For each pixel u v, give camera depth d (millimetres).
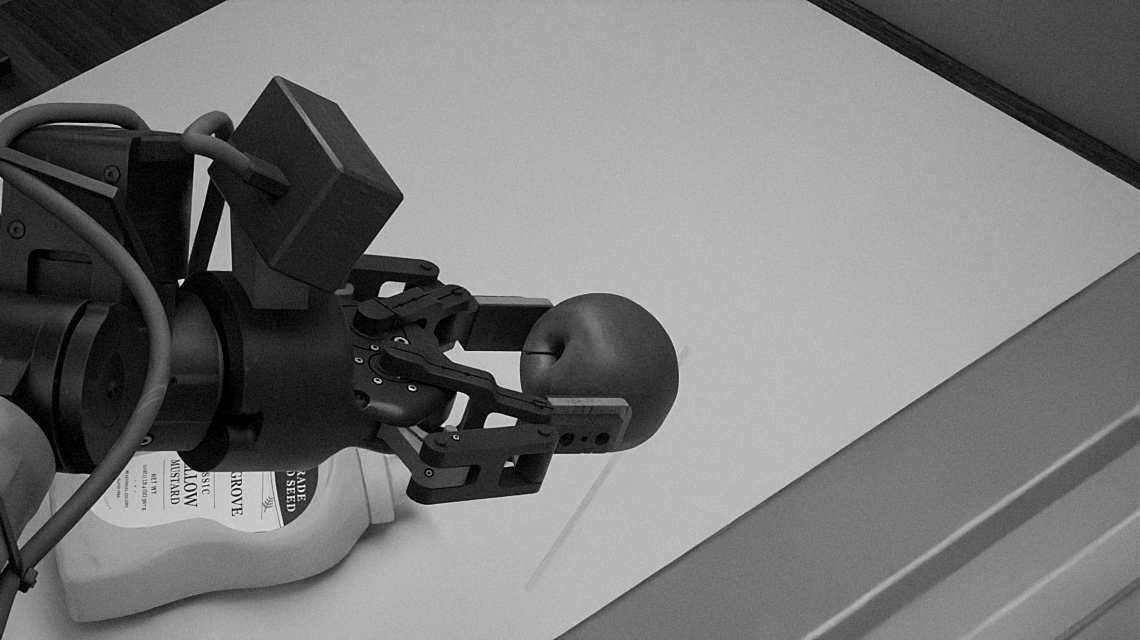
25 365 1003
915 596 221
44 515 1613
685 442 1618
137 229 1073
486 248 1756
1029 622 229
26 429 992
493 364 1678
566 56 1895
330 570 1565
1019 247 1720
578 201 1783
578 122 1842
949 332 1669
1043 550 230
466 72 1890
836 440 1611
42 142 1066
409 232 1773
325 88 1888
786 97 1845
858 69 1861
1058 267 1704
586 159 1813
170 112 1882
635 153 1814
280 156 1093
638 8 1928
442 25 1931
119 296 1063
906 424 233
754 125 1826
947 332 1670
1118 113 1764
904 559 222
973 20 1829
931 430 232
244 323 1107
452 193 1798
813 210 1760
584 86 1869
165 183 1088
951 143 1798
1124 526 236
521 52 1902
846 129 1816
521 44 1908
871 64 1864
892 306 1690
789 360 1662
